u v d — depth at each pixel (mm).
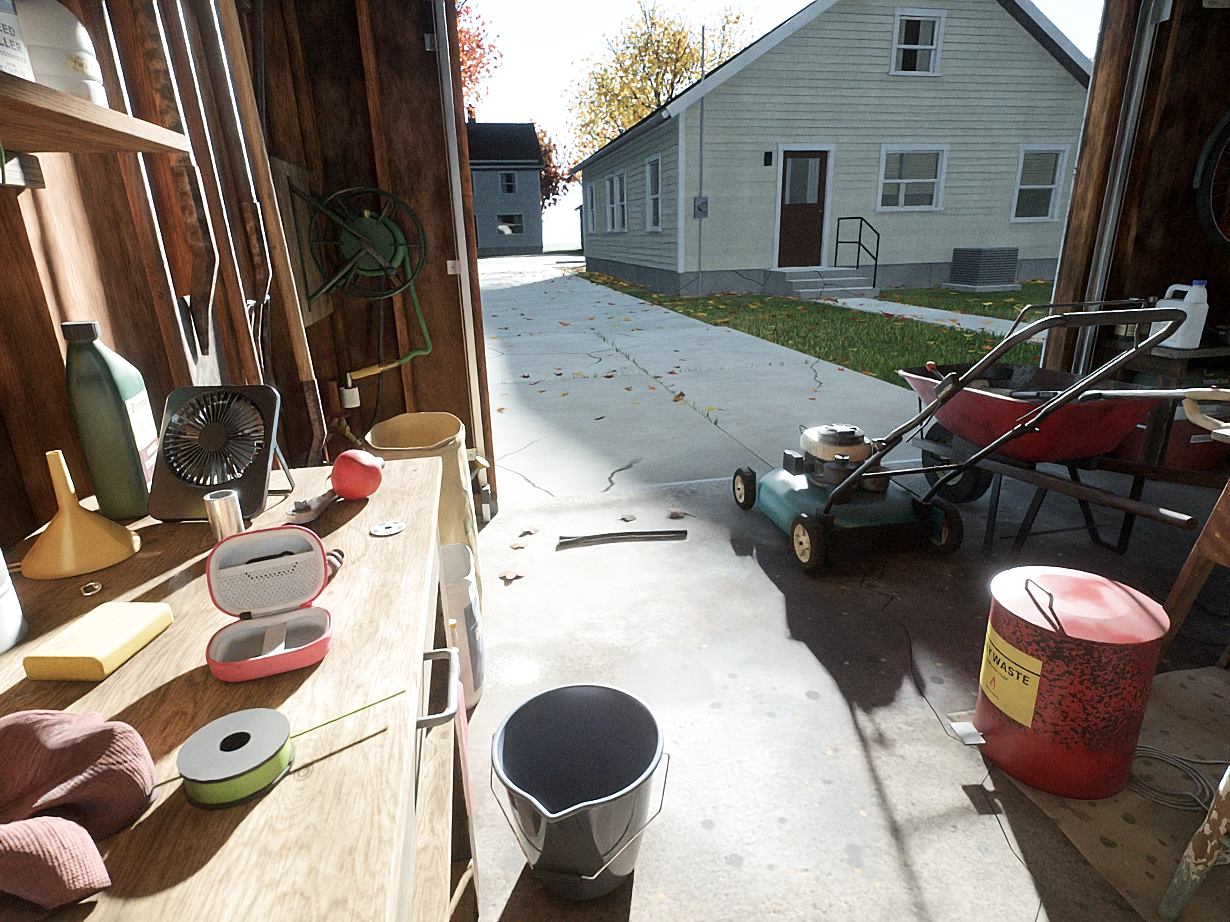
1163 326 2967
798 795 1419
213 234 1115
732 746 1558
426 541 733
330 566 651
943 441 2908
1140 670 1297
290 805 394
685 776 1475
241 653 533
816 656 1878
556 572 2380
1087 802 1383
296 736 434
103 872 344
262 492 798
